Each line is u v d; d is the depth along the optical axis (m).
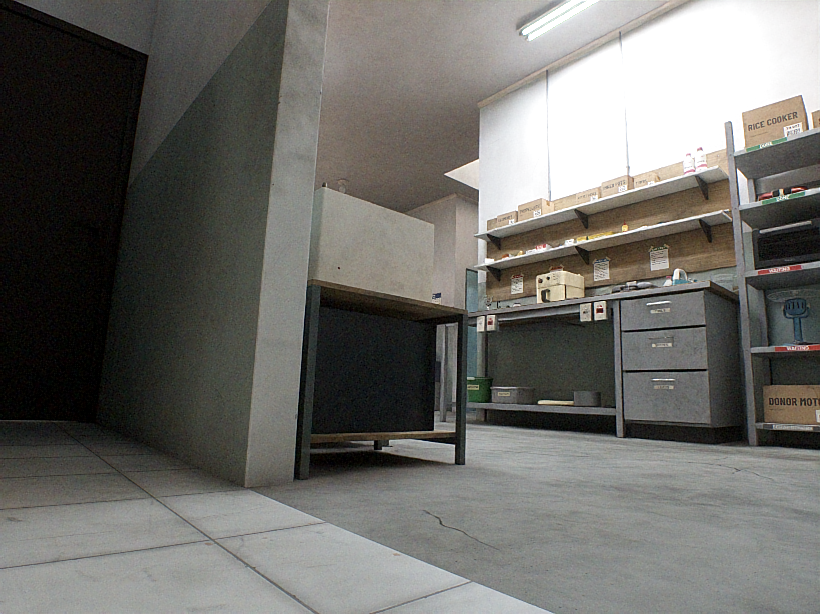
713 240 3.188
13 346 2.339
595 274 3.804
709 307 2.697
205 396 1.316
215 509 0.856
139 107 2.823
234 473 1.109
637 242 3.583
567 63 4.289
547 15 3.774
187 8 2.230
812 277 2.600
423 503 0.977
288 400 1.150
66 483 0.999
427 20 3.919
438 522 0.833
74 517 0.753
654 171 3.553
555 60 4.330
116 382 2.239
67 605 0.452
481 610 0.489
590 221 3.899
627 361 2.927
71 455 1.379
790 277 2.620
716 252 3.165
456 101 5.018
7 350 2.322
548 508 0.965
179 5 2.392
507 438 2.616
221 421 1.207
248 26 1.487
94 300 2.594
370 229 1.531
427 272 1.676
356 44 4.227
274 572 0.572
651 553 0.688
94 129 2.668
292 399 1.157
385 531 0.766
